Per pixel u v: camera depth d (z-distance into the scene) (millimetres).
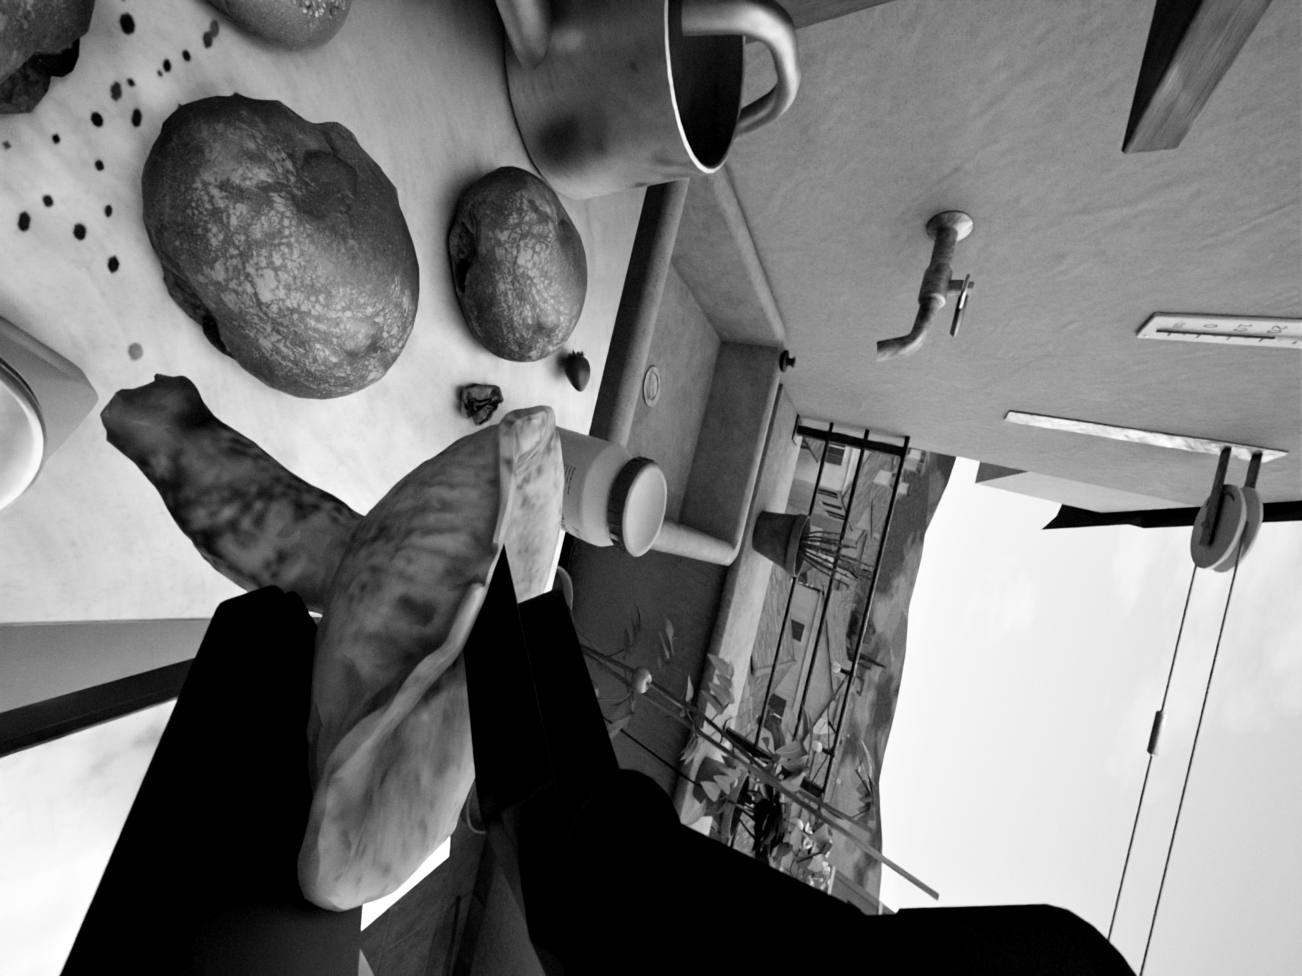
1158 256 477
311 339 181
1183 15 161
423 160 251
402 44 231
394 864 55
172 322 182
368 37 219
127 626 580
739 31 228
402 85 235
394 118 235
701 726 1094
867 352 891
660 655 1084
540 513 88
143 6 161
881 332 806
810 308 817
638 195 414
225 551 57
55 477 165
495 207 254
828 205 576
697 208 601
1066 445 954
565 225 290
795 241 662
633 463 284
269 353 178
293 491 63
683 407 900
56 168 153
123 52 159
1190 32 156
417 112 244
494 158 287
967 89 395
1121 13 316
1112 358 651
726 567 1267
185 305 178
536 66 265
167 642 616
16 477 105
